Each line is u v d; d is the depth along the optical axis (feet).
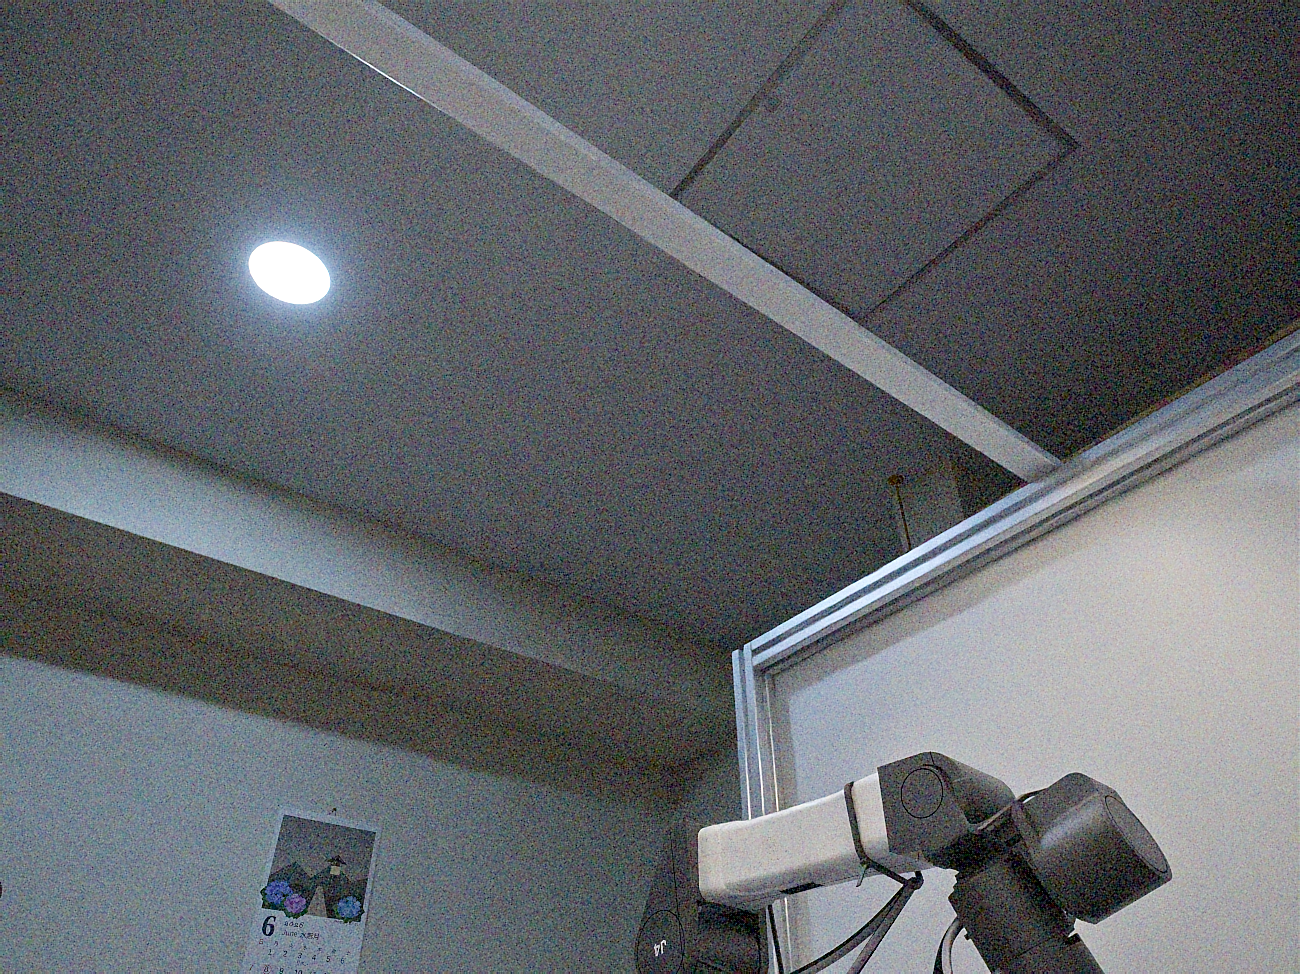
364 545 6.993
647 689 7.964
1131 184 4.801
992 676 3.191
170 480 6.322
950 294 5.391
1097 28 4.151
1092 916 1.682
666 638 8.415
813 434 6.382
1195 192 4.840
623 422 6.274
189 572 6.367
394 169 4.715
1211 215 4.955
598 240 5.076
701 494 6.923
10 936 5.580
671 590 8.020
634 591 8.030
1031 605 3.172
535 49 4.222
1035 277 5.292
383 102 4.423
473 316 5.510
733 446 6.481
